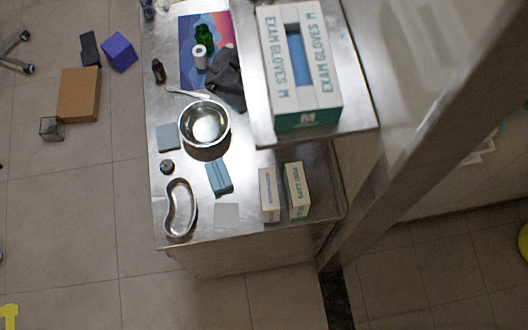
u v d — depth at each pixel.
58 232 2.086
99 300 1.961
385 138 0.780
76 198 2.149
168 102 1.365
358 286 1.961
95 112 2.283
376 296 1.942
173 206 1.232
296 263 2.008
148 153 1.302
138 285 1.985
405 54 0.627
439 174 0.796
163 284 1.985
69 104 2.267
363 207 0.994
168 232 1.181
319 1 0.910
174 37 1.459
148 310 1.942
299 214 1.162
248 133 1.318
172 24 1.480
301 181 1.099
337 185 1.184
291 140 0.791
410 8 0.580
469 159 0.976
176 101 1.366
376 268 1.989
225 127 1.292
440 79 0.533
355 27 0.842
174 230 1.209
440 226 2.052
